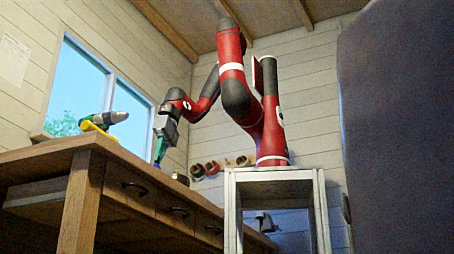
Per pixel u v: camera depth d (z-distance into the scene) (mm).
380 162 518
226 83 1807
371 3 610
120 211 1454
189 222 1814
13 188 1560
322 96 2944
